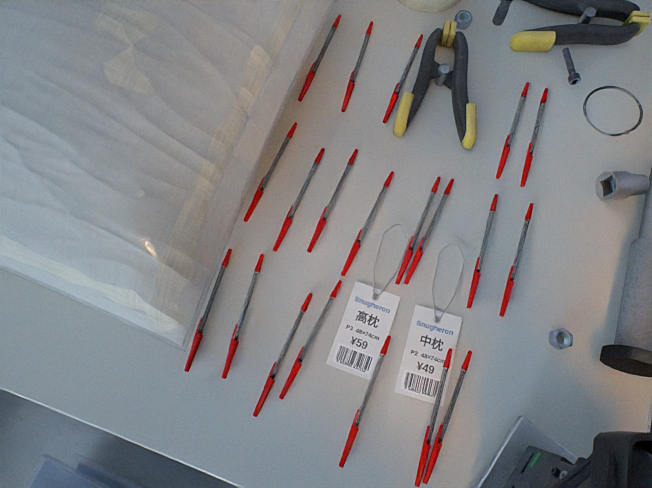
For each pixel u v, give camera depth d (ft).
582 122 1.705
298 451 1.419
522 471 1.323
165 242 1.204
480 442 1.420
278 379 1.476
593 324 1.510
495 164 1.664
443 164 1.666
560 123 1.705
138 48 1.200
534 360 1.482
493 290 1.543
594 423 1.430
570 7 1.785
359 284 1.549
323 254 1.582
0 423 1.901
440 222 1.608
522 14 1.835
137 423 1.446
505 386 1.462
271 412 1.450
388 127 1.708
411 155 1.677
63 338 1.518
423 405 1.450
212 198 1.271
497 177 1.634
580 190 1.634
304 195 1.640
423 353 1.488
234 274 1.568
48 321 1.534
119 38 1.187
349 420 1.441
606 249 1.576
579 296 1.534
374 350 1.492
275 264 1.575
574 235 1.590
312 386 1.469
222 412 1.451
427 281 1.554
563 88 1.744
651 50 1.782
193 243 1.261
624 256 1.569
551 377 1.467
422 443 1.421
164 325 1.260
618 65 1.767
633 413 1.437
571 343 1.458
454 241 1.589
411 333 1.505
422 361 1.482
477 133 1.698
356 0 1.862
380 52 1.795
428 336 1.502
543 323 1.512
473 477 1.394
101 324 1.529
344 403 1.454
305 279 1.560
